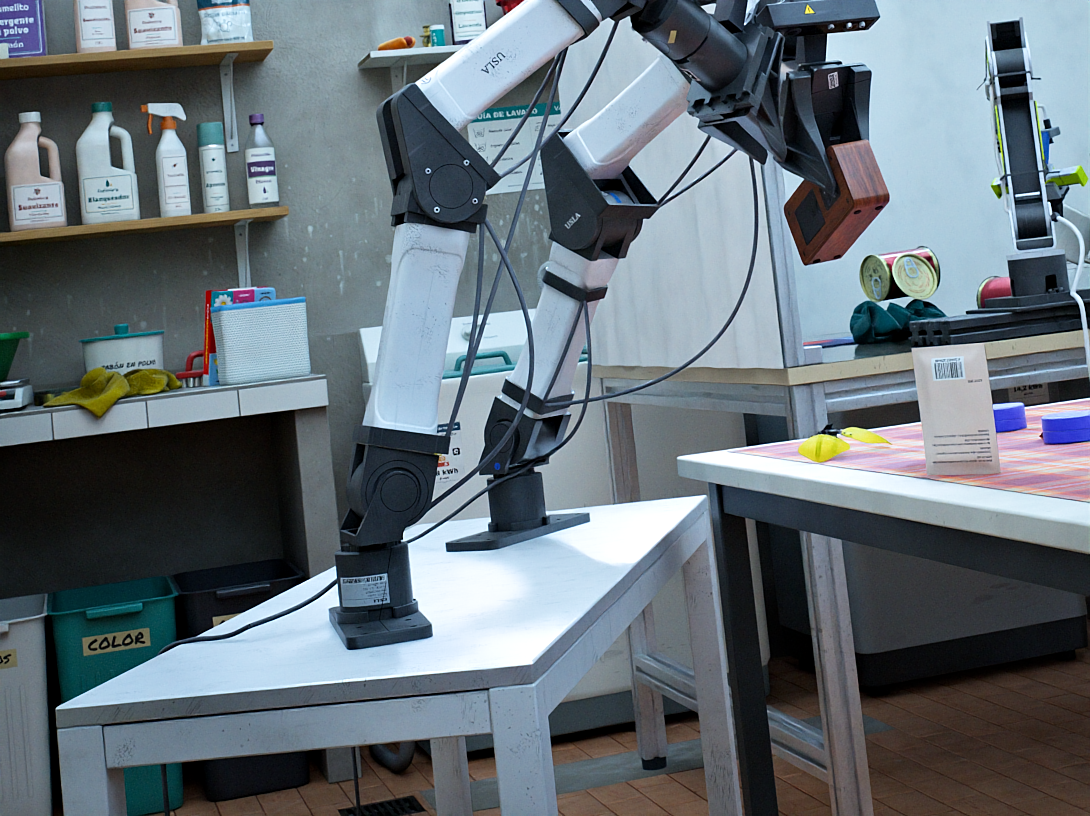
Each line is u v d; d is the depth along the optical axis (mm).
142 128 4809
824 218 2066
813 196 2081
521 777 1512
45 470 4649
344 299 4907
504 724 1516
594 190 2231
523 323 4873
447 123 1801
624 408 4161
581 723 4414
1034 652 4631
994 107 3621
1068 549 1421
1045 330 3267
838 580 3104
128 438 4714
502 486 2308
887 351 3282
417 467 1765
